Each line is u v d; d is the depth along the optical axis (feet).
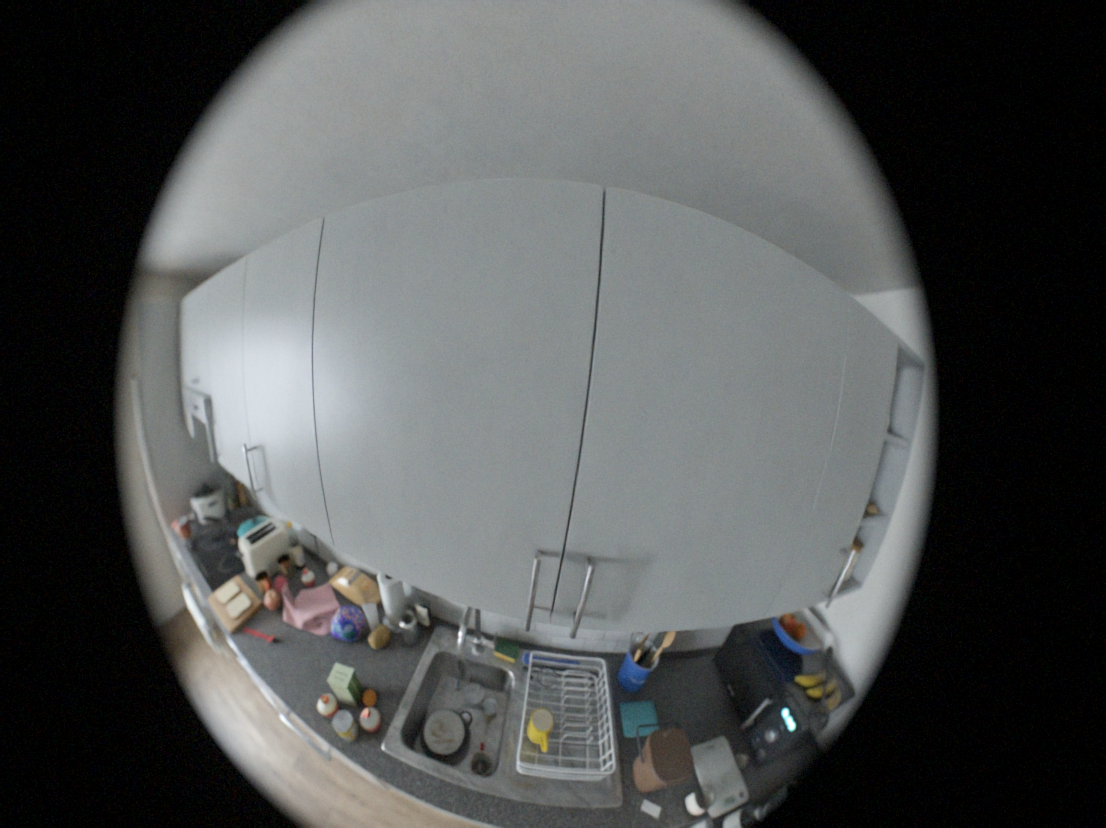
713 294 0.975
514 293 1.122
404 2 0.399
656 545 1.238
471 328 1.178
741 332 0.979
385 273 1.188
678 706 1.843
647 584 1.289
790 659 1.327
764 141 0.752
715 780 0.935
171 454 1.959
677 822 0.733
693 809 0.756
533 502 1.289
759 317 0.943
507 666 2.469
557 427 1.203
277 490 1.697
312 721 1.192
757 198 1.222
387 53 0.643
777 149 0.739
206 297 1.559
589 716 1.726
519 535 1.337
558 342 1.134
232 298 1.448
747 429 1.053
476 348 1.192
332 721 1.299
